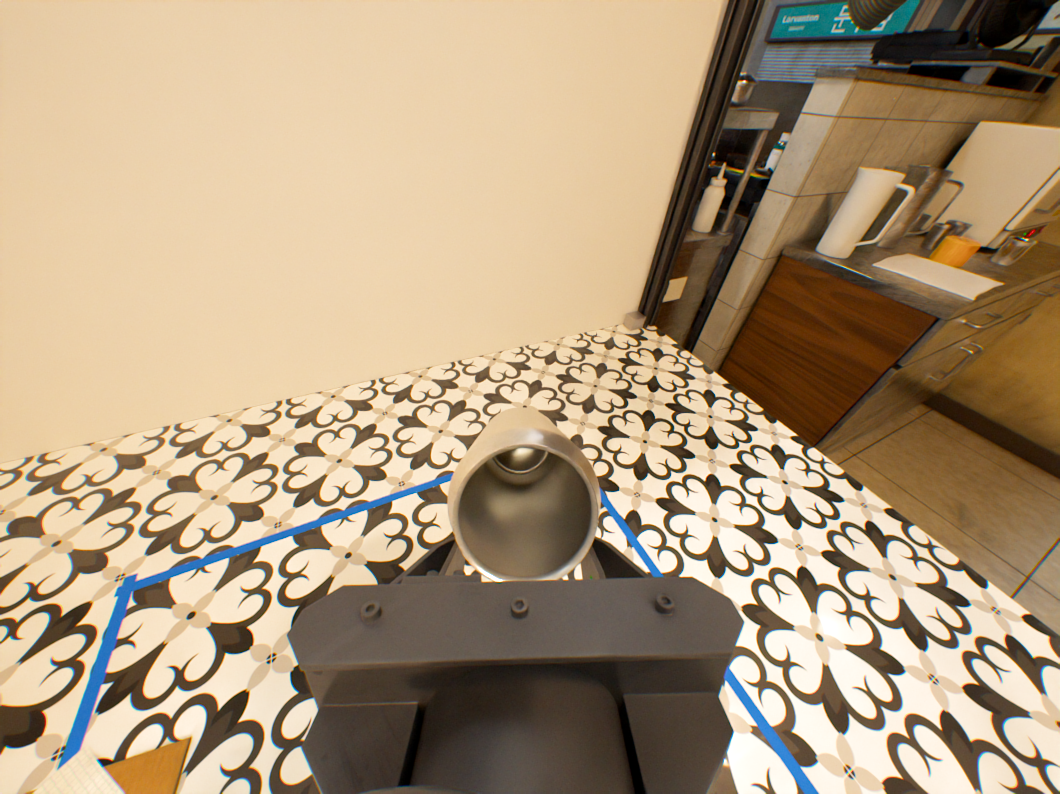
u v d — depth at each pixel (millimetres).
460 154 541
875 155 1145
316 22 398
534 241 688
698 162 689
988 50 1166
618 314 926
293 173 471
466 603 92
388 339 686
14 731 332
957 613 460
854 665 411
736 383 1536
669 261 838
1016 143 1167
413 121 491
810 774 342
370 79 446
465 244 633
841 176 1135
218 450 578
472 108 511
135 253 454
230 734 339
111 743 330
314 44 408
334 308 605
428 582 102
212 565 449
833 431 1245
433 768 79
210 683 365
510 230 652
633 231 776
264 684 367
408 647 81
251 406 652
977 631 445
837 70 926
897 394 1306
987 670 415
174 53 370
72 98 361
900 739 365
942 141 1266
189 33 367
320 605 91
